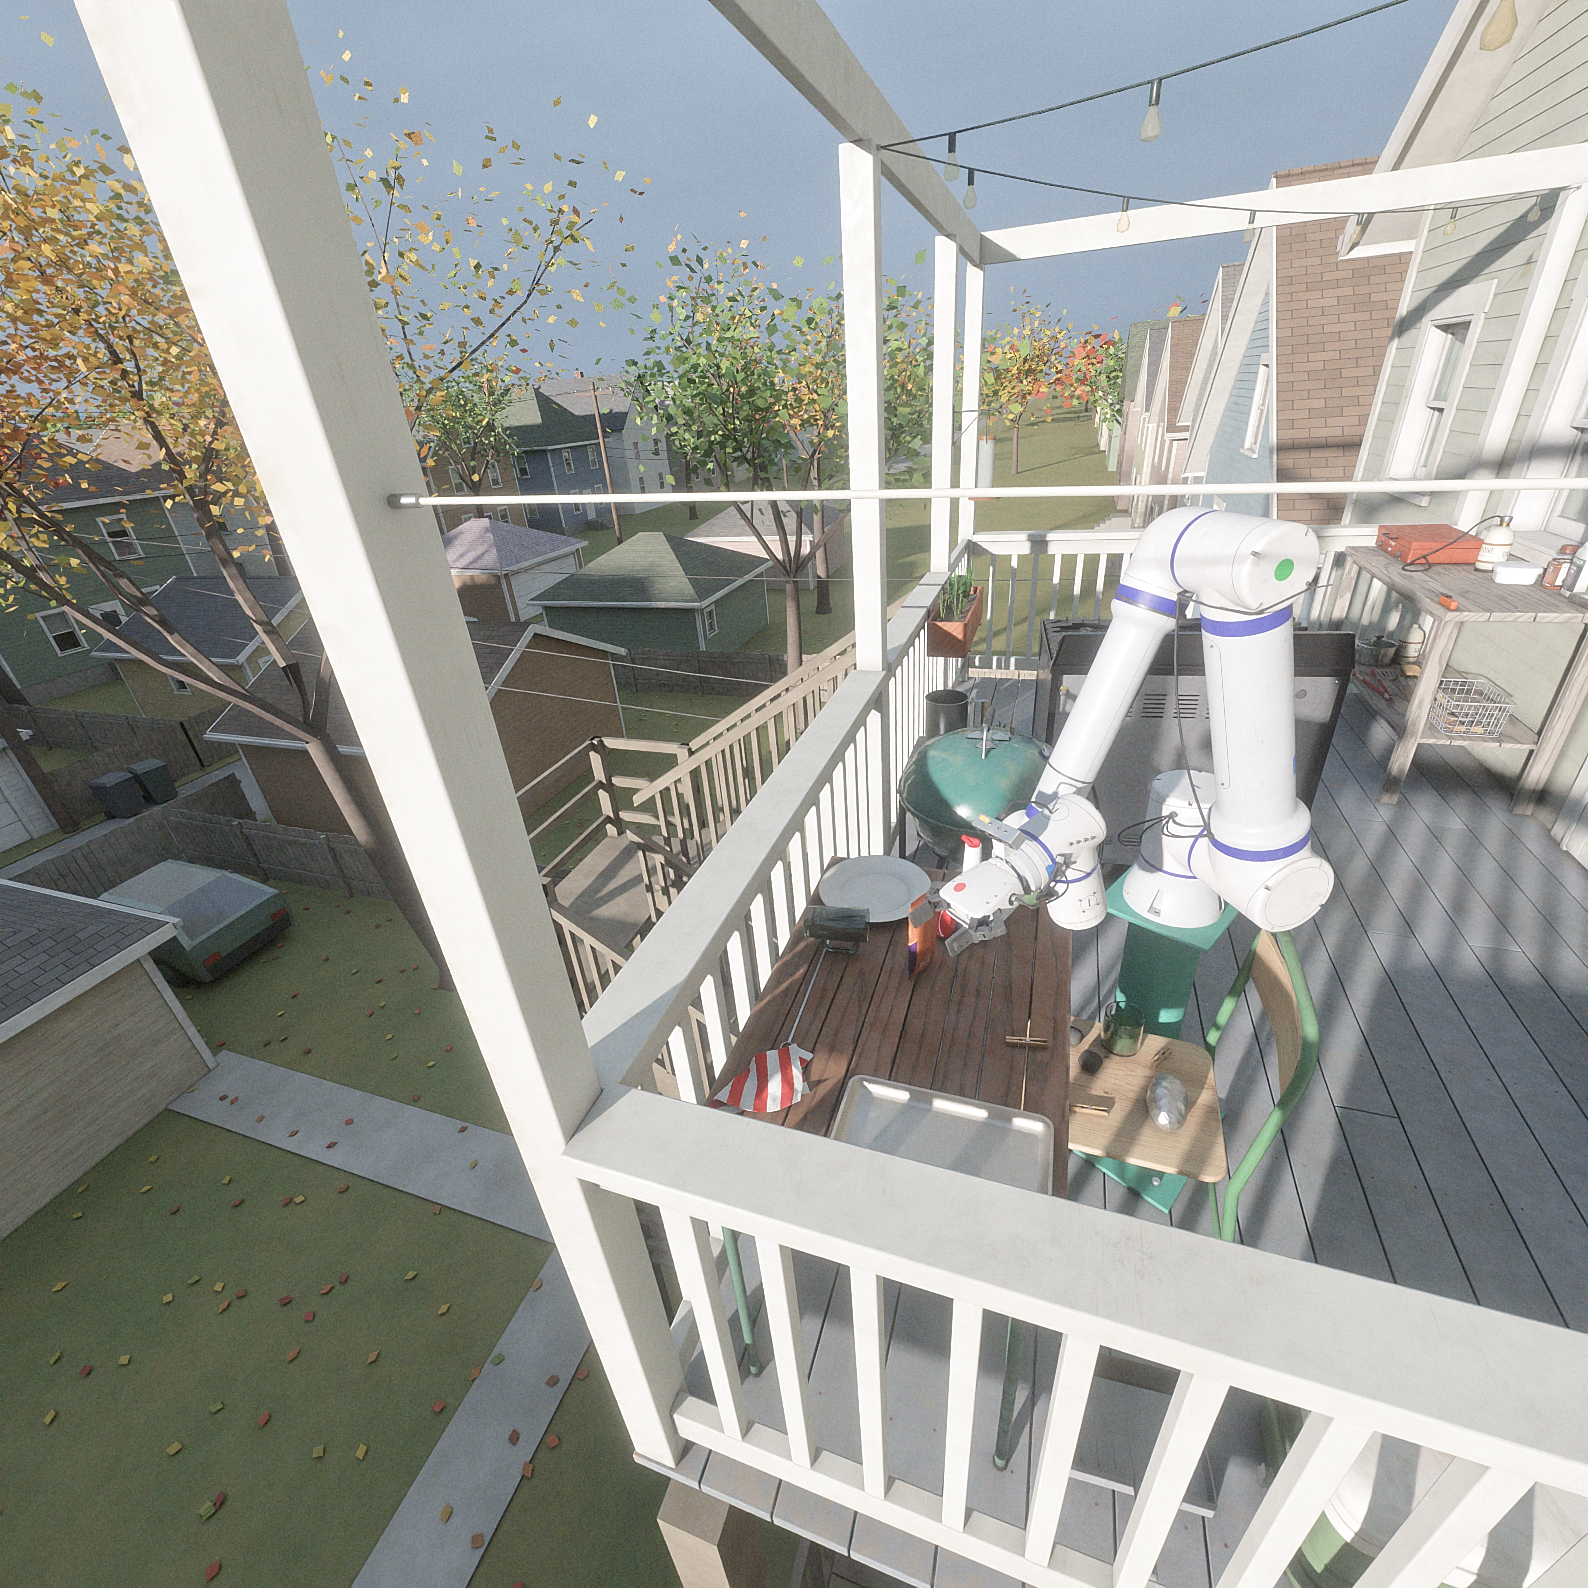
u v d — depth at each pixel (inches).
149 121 18.77
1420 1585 32.27
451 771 27.37
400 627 24.66
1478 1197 67.20
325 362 21.38
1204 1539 49.04
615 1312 44.37
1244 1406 55.04
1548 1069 78.37
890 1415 56.16
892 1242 31.32
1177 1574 47.65
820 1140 35.86
